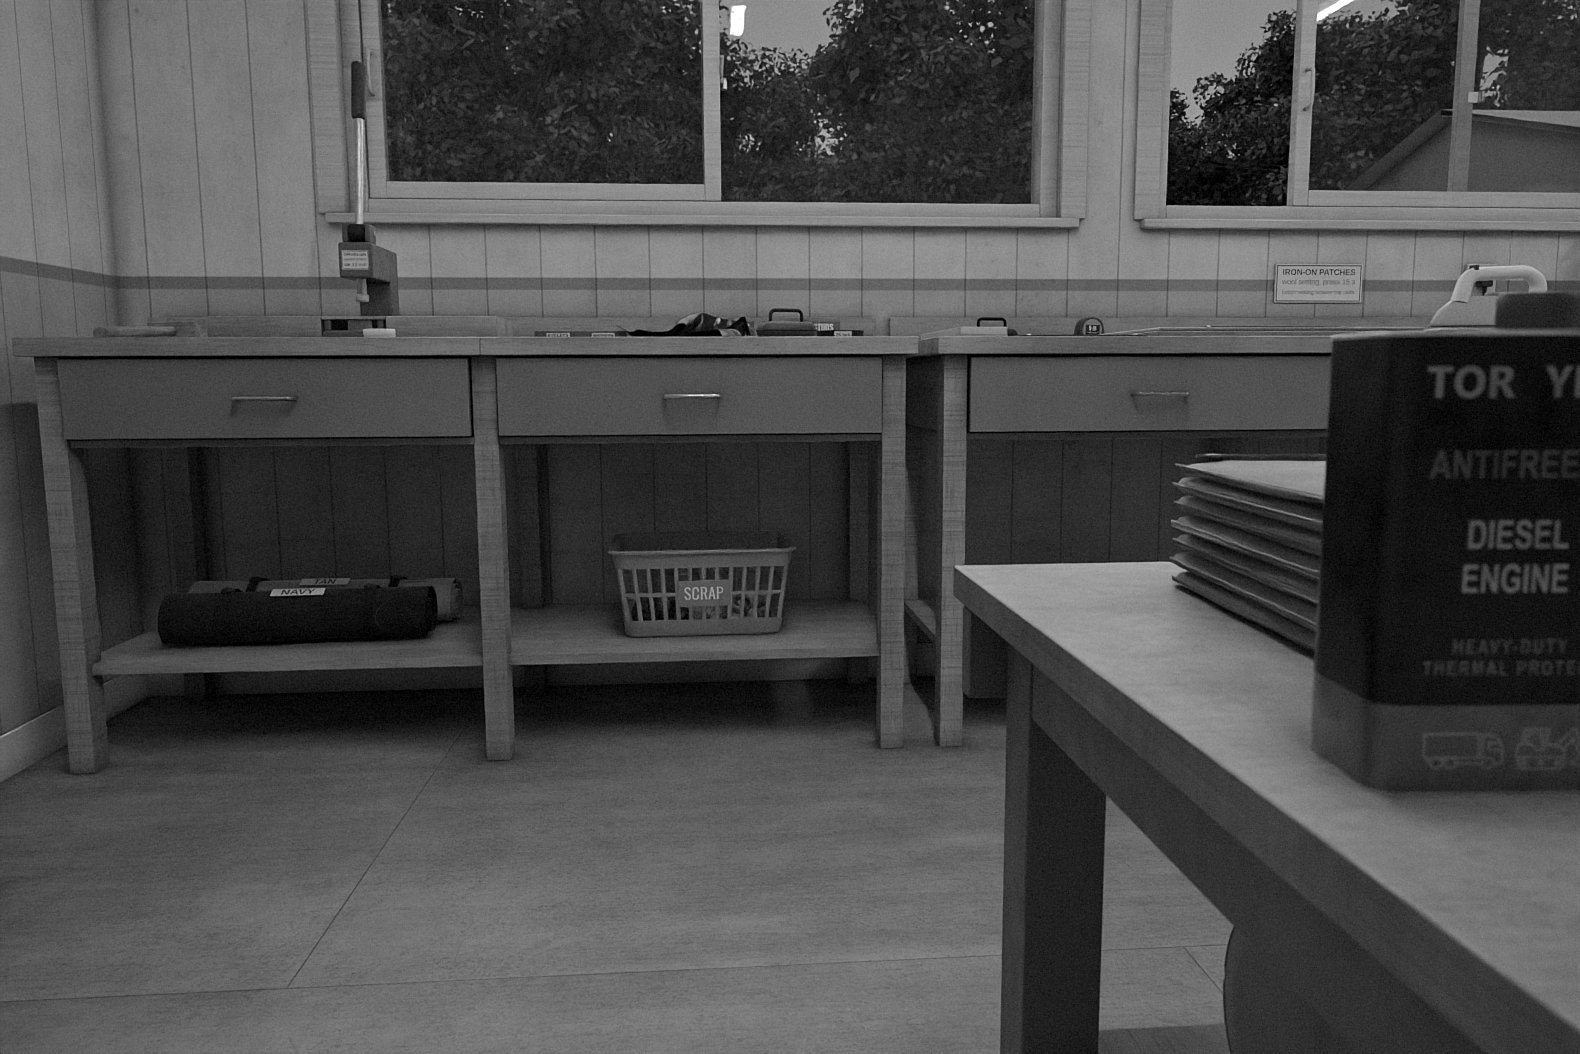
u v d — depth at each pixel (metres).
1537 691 0.468
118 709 2.721
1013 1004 1.003
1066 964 0.975
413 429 2.260
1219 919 1.669
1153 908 1.704
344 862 1.880
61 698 2.492
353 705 2.790
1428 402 0.452
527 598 2.859
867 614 2.767
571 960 1.559
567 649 2.421
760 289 2.882
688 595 2.505
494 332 2.431
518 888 1.781
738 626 2.542
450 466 2.874
